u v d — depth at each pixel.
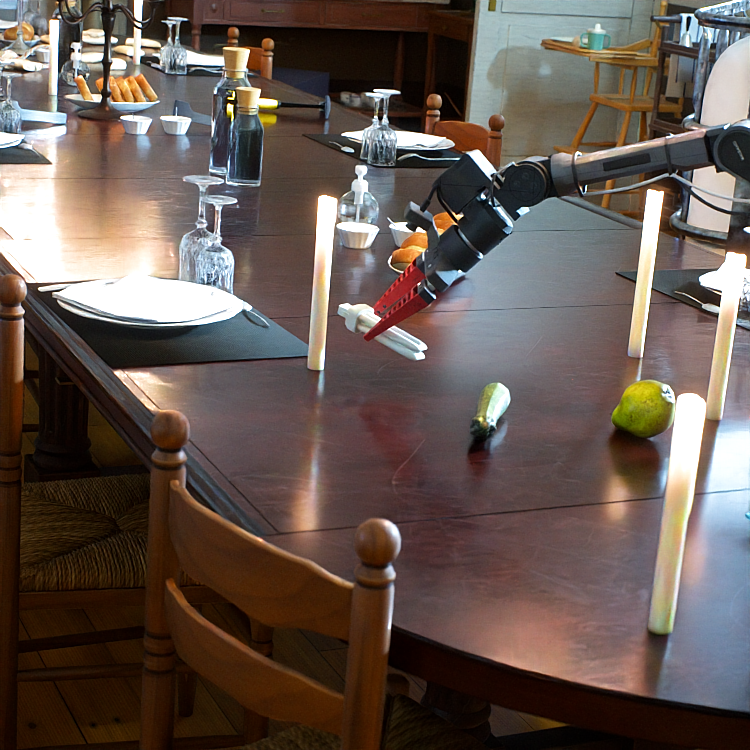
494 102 7.330
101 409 2.316
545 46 6.980
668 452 2.046
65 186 3.367
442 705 2.410
